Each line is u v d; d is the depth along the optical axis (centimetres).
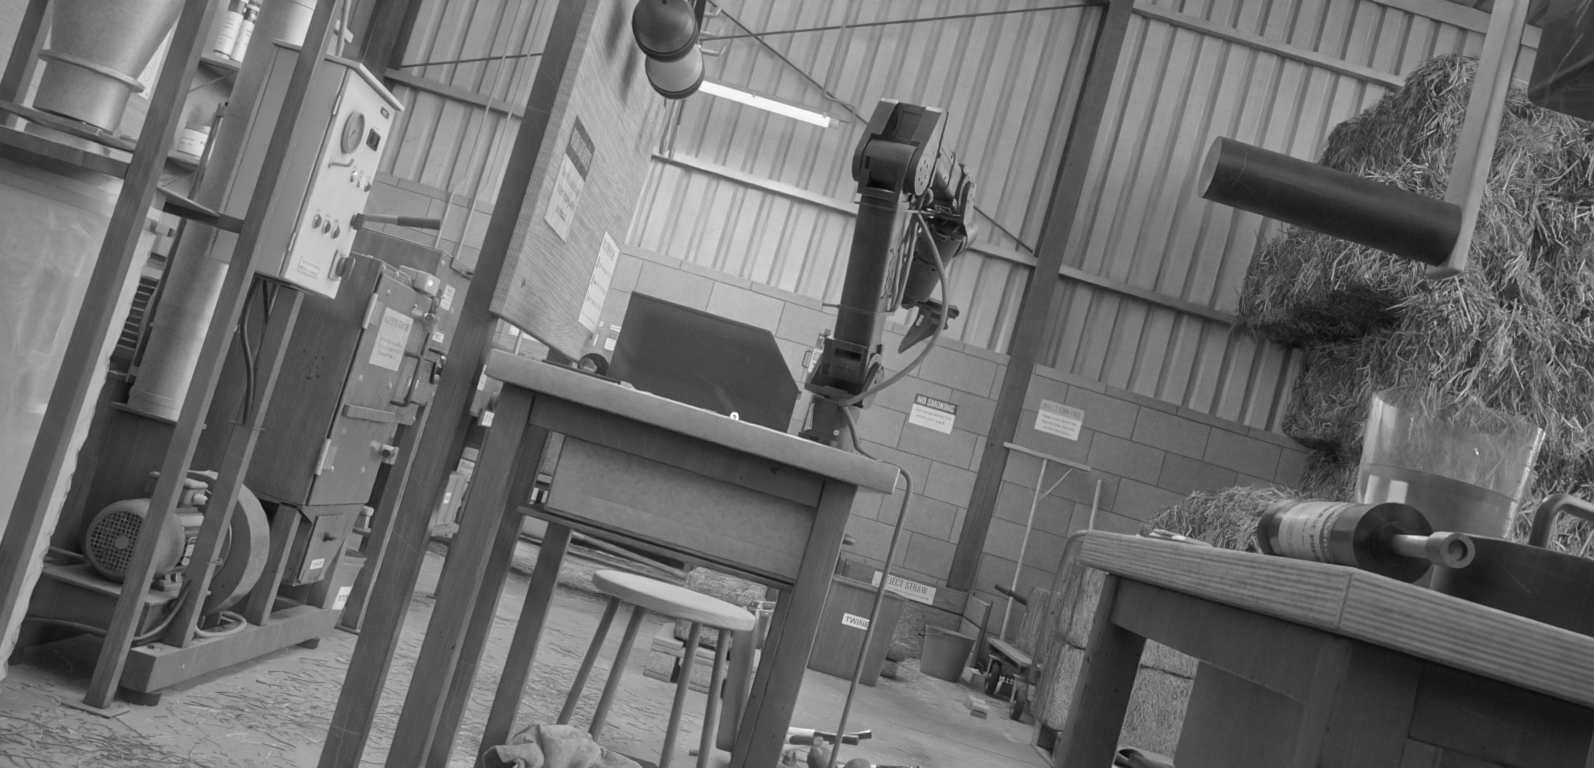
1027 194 1098.5
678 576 789.9
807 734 427.7
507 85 1100.9
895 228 193.4
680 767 420.4
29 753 267.9
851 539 219.0
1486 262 804.6
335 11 321.3
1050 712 653.2
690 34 199.6
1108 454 1052.7
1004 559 1044.6
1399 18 1116.6
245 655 377.0
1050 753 674.6
